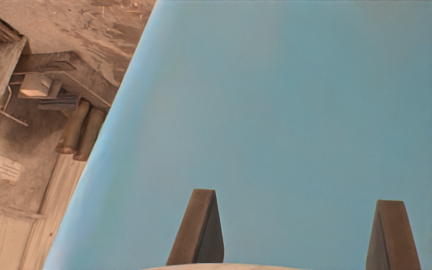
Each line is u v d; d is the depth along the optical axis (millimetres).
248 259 119
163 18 154
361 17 164
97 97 2467
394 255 53
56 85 2300
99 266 113
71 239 117
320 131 140
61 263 114
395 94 151
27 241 2658
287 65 150
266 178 130
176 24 151
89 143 2581
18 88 2490
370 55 157
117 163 126
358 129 142
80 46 2160
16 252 2557
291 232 124
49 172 2766
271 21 157
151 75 141
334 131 141
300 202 128
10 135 2452
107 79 2520
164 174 126
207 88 141
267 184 129
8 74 2084
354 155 138
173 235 119
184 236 61
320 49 155
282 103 143
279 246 122
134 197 122
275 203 127
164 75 141
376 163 138
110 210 120
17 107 2491
